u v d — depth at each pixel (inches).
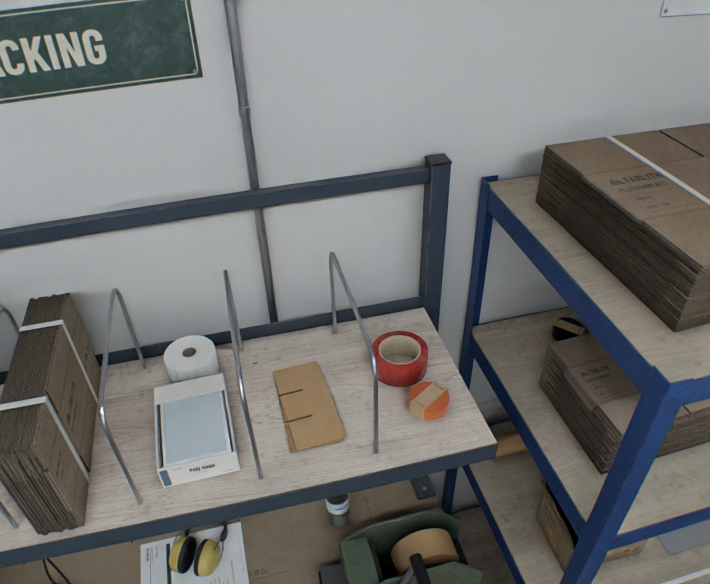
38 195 40.24
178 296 48.24
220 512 36.76
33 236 39.30
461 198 49.23
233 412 42.68
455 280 54.61
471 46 41.43
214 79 38.57
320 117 42.00
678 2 42.93
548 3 40.79
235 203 41.65
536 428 47.45
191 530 63.19
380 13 38.56
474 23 40.46
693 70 47.00
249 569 59.55
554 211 42.51
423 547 53.45
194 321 50.17
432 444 39.91
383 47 40.00
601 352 46.98
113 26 35.02
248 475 38.36
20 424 31.87
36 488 32.55
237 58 37.04
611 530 38.45
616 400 42.94
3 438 31.12
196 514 36.30
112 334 48.89
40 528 34.57
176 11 35.41
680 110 49.13
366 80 41.15
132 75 37.03
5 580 58.81
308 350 47.63
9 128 37.09
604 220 37.08
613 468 35.68
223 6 35.98
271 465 38.95
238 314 50.87
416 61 41.16
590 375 45.04
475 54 41.86
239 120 40.68
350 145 43.90
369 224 48.58
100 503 36.86
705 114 50.02
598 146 41.81
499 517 59.10
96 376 44.72
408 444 39.98
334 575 54.86
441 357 46.52
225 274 41.16
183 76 37.88
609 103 47.03
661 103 48.23
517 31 41.53
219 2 35.78
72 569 59.75
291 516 64.32
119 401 43.78
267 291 48.83
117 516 36.10
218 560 59.10
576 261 38.70
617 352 33.62
